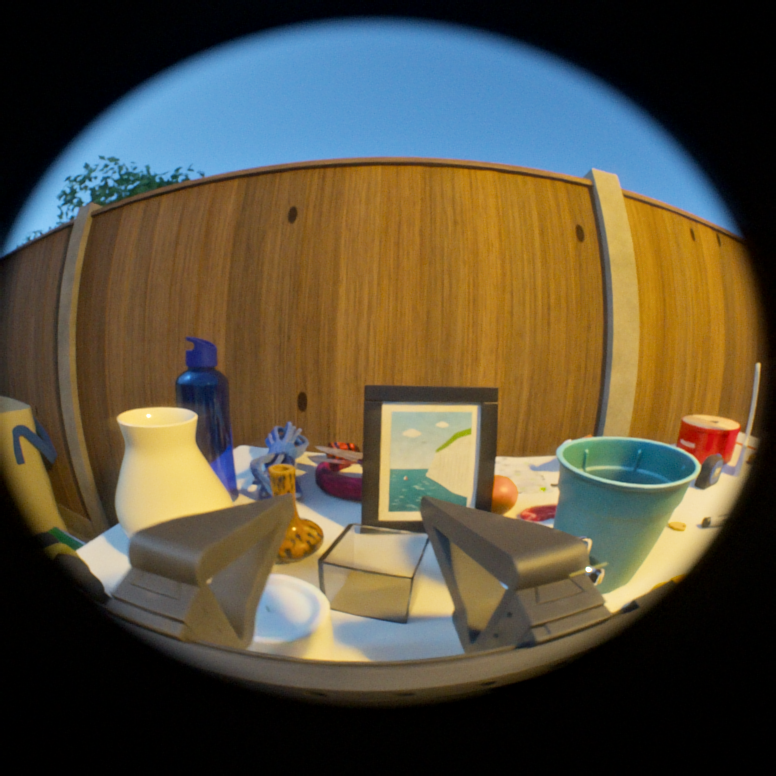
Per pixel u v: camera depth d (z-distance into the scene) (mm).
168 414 324
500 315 781
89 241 868
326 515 455
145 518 232
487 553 71
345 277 807
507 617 54
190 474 273
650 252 726
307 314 821
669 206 685
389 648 191
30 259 911
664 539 281
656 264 727
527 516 422
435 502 119
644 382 759
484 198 761
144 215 841
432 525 115
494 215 762
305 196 796
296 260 811
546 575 56
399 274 795
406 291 796
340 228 798
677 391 748
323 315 817
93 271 871
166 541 58
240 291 830
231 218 817
